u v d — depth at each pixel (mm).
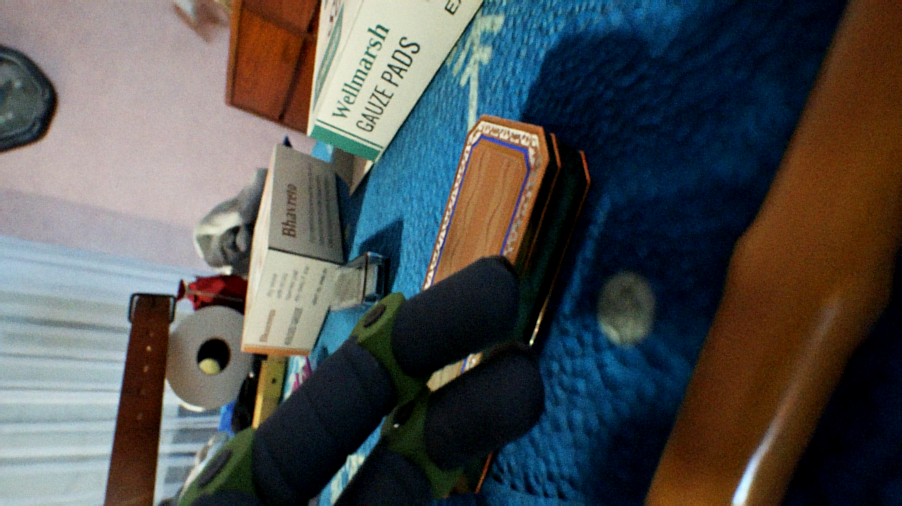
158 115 1584
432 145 167
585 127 93
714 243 64
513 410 64
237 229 647
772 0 63
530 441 92
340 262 247
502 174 93
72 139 1416
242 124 1770
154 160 1552
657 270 72
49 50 1417
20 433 1239
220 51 1764
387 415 76
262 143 1809
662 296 70
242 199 601
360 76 171
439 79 171
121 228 1458
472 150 106
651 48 81
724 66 68
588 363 81
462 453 70
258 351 271
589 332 82
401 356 72
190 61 1685
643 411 70
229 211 642
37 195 1338
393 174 204
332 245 253
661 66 78
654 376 69
